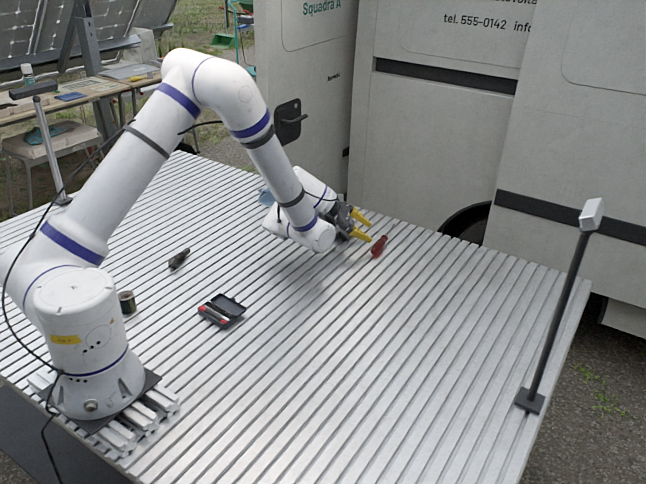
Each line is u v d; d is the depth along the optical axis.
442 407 1.270
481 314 1.554
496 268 1.760
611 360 2.678
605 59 1.912
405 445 1.162
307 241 1.620
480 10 2.177
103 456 1.144
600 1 1.855
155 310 1.540
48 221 1.199
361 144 2.764
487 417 1.233
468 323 1.517
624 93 1.923
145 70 4.197
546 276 1.747
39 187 4.202
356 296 1.615
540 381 1.228
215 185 2.253
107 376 1.134
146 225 1.964
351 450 1.149
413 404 1.261
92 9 4.565
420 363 1.392
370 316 1.535
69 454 1.892
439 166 2.570
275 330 1.475
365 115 2.675
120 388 1.185
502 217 2.390
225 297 1.570
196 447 1.147
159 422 1.209
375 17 2.439
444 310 1.585
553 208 2.235
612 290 2.255
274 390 1.289
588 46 1.926
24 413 2.042
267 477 1.090
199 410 1.233
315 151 2.659
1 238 1.857
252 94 1.221
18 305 1.159
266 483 1.078
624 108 1.941
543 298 1.625
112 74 4.050
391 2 2.372
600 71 1.935
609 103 1.961
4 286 1.132
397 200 2.791
